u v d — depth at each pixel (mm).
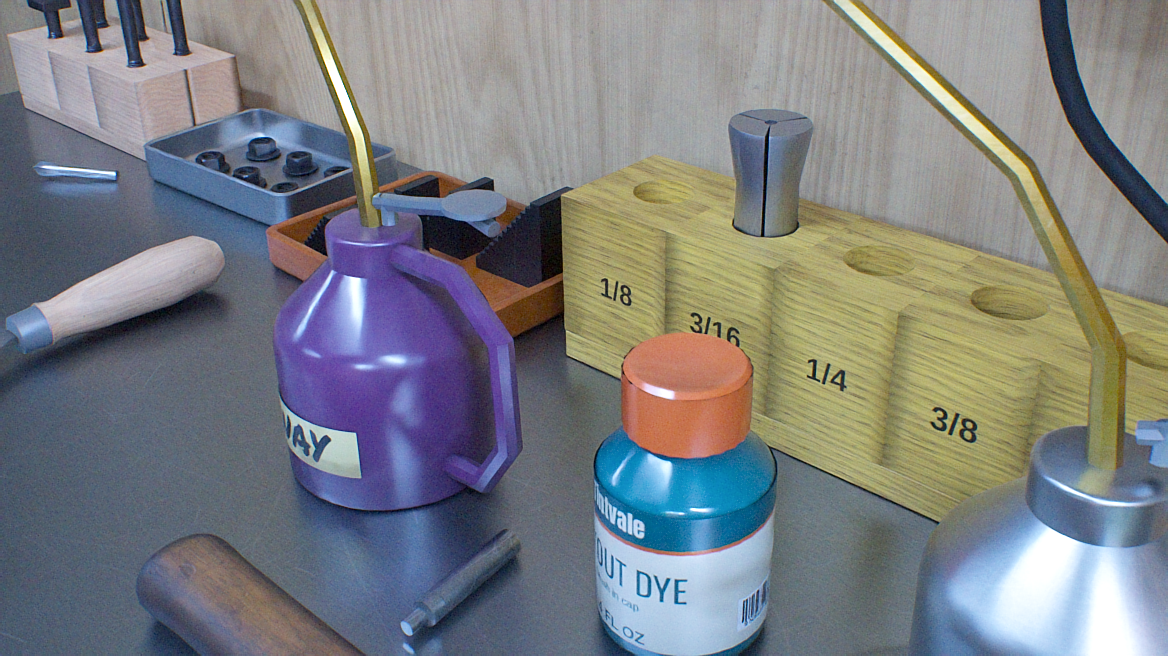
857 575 415
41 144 790
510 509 450
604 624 389
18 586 417
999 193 497
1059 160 475
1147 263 466
